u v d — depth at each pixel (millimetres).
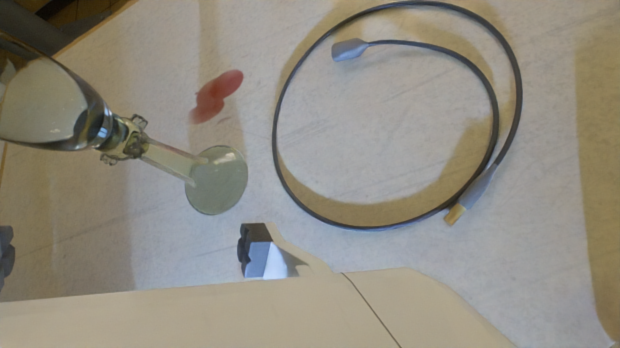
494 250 181
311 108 258
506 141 191
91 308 78
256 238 136
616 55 185
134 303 82
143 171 315
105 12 1973
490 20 221
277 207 244
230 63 311
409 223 200
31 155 406
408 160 215
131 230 299
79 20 2078
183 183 290
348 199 224
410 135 220
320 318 91
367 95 242
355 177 227
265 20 309
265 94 282
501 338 95
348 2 275
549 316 164
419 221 199
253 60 299
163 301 84
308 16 288
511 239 180
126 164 328
